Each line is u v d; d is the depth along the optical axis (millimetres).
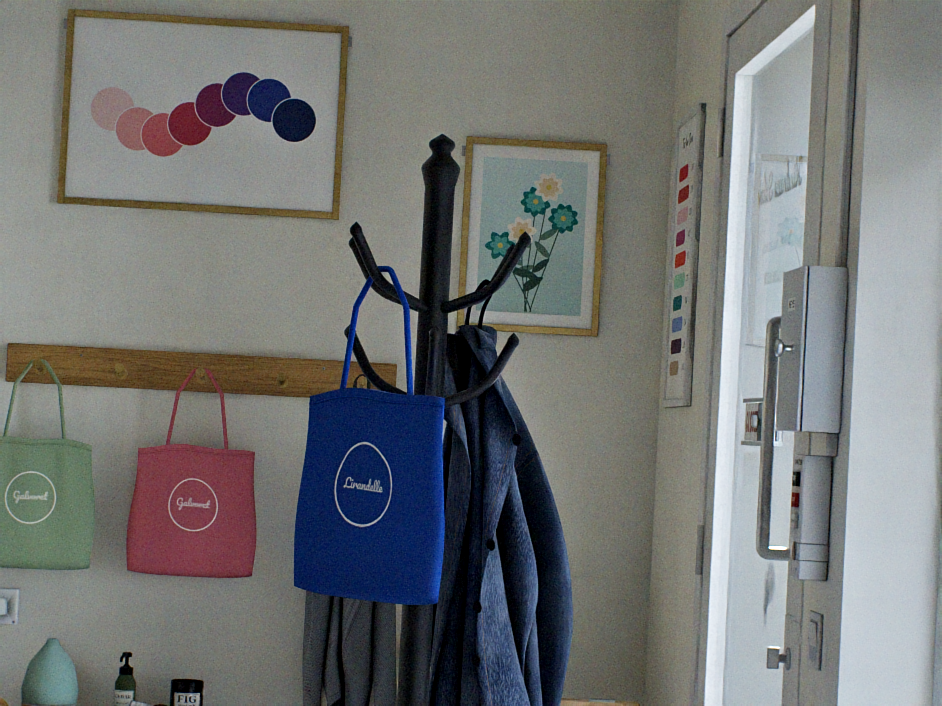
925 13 3615
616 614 5689
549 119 5712
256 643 5639
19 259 5632
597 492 5694
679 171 5484
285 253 5668
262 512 5648
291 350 5662
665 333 5662
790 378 3720
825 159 3888
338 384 5649
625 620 5690
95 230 5644
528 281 5686
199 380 5625
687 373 5195
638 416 5705
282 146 5662
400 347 5677
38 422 5624
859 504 3589
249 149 5657
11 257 5631
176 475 5566
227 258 5660
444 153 3559
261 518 5648
